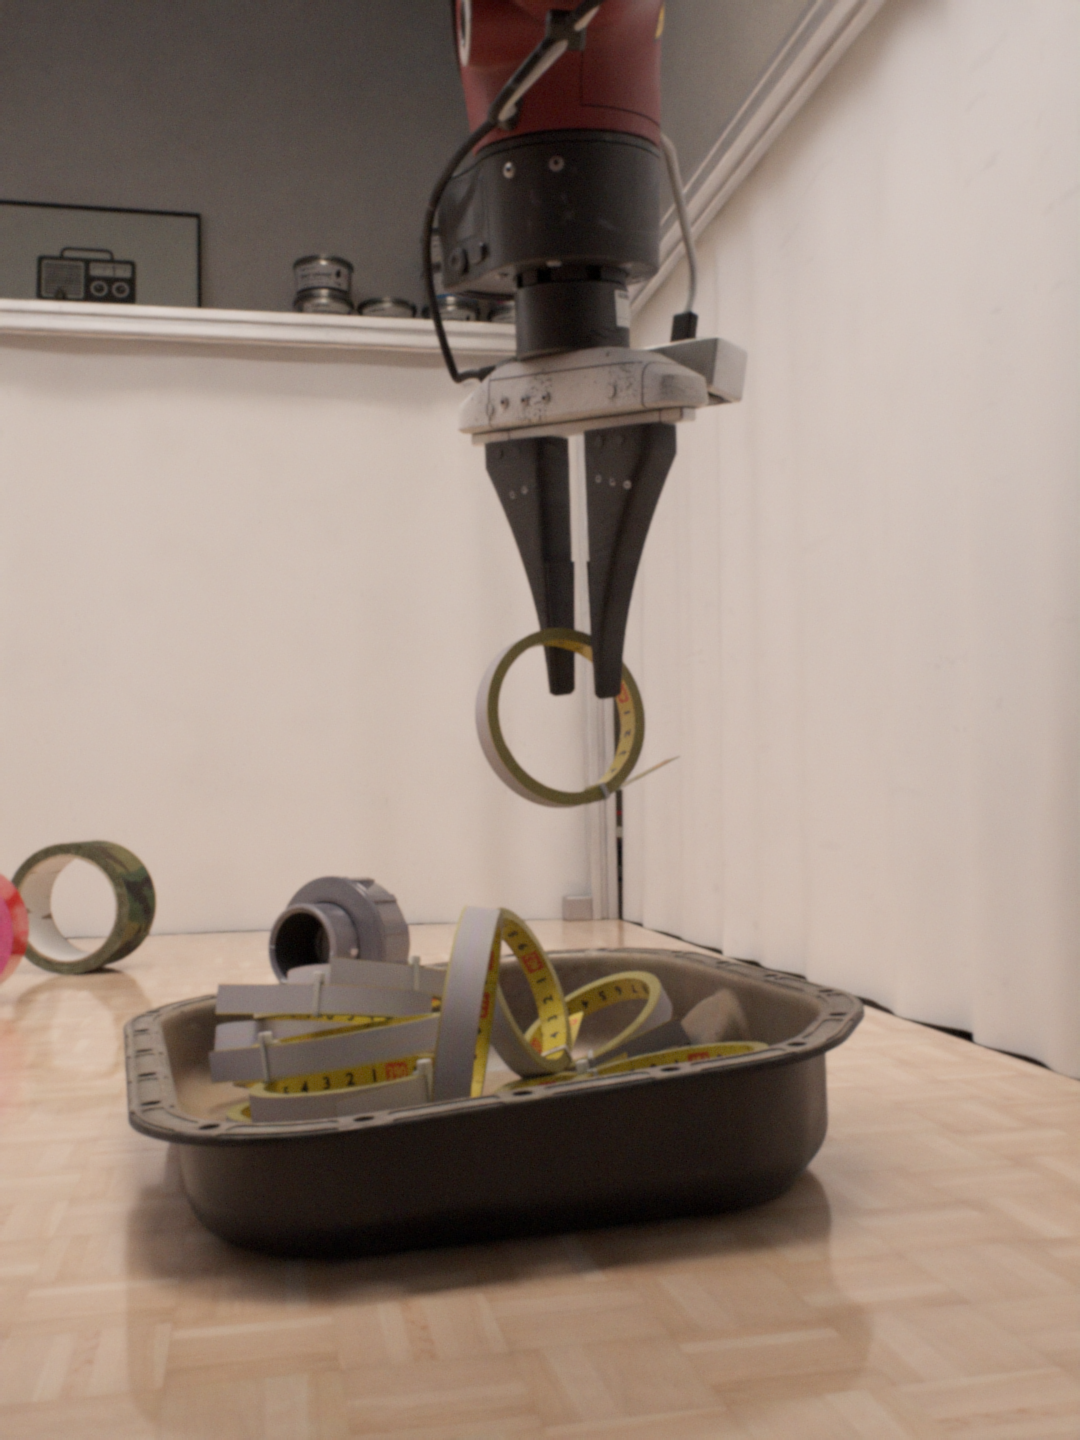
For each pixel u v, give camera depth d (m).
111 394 1.542
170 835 1.526
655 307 1.447
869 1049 0.791
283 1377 0.364
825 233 1.016
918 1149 0.576
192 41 3.340
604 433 0.602
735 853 1.215
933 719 0.867
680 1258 0.450
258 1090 0.530
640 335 1.514
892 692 0.911
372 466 1.596
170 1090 0.503
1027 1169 0.543
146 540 1.539
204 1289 0.430
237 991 0.610
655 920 1.460
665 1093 0.474
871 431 0.954
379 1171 0.444
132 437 1.543
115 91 3.293
